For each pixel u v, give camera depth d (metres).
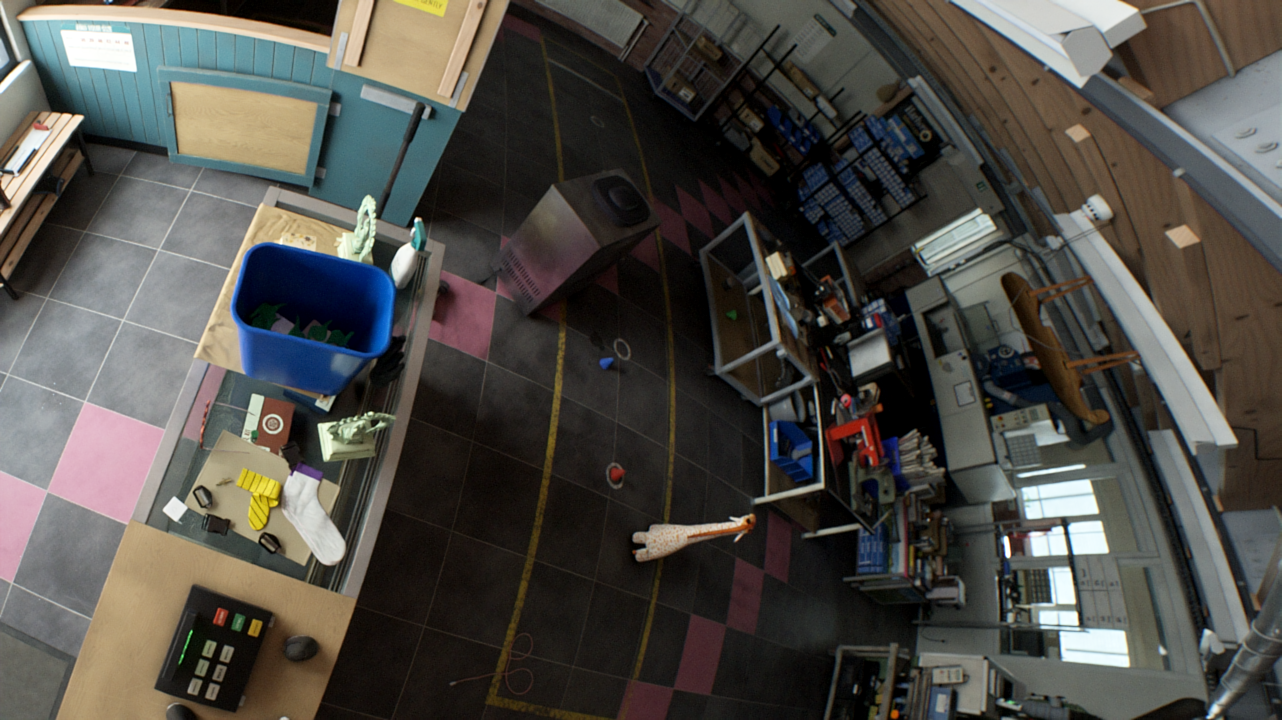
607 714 1.988
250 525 1.331
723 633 2.047
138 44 1.986
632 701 1.994
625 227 1.823
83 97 2.453
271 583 1.297
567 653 2.090
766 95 2.196
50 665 2.105
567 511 2.275
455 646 2.123
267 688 1.227
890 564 1.562
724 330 2.376
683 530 1.916
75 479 2.327
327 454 1.369
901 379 1.719
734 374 2.291
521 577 2.197
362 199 2.608
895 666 1.091
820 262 2.974
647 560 2.194
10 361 2.481
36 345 2.501
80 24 1.902
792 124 2.214
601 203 1.843
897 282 2.427
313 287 1.256
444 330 2.521
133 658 1.247
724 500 2.267
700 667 2.006
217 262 2.617
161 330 2.515
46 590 2.197
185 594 1.290
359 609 2.177
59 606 2.180
